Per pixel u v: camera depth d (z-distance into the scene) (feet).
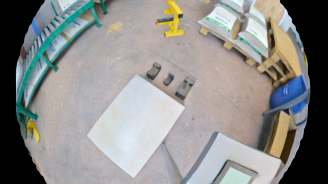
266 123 3.129
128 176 2.563
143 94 3.138
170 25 4.334
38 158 2.145
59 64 3.732
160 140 2.734
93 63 3.742
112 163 2.665
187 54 3.963
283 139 1.680
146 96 3.121
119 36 4.209
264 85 3.675
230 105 3.352
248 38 3.085
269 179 0.169
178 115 2.968
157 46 4.046
